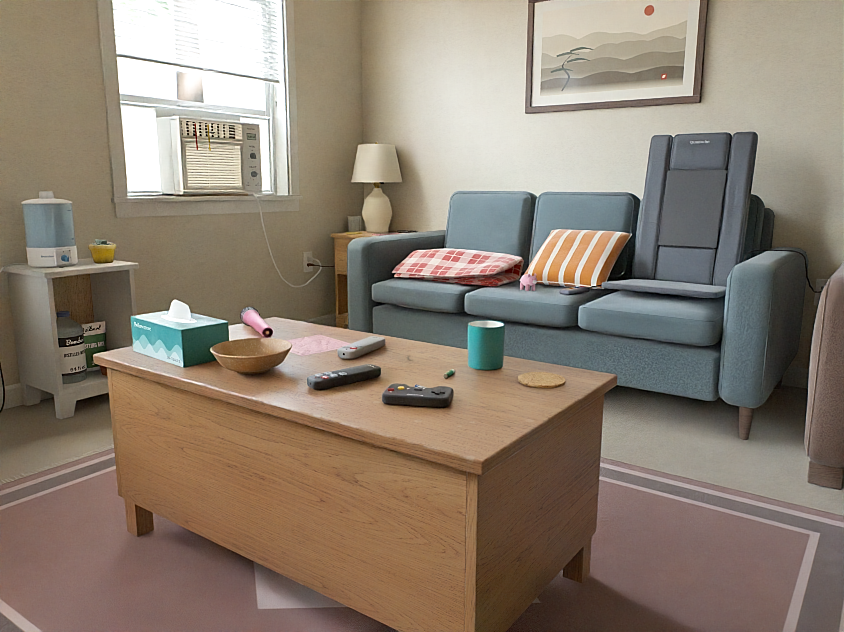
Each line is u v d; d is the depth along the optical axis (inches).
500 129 140.16
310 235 150.96
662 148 111.49
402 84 152.64
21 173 100.43
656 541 64.33
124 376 60.57
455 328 113.38
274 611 53.54
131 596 55.40
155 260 120.17
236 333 70.40
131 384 60.09
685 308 92.76
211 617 52.77
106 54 108.18
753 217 106.37
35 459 83.31
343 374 52.28
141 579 57.79
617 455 85.35
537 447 45.99
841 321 71.10
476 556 40.49
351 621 52.36
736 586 57.16
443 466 40.84
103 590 56.20
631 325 94.25
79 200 107.93
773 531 66.29
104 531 65.71
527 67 133.69
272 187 145.35
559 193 125.63
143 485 61.56
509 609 45.24
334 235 150.41
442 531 41.68
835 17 104.10
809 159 108.99
